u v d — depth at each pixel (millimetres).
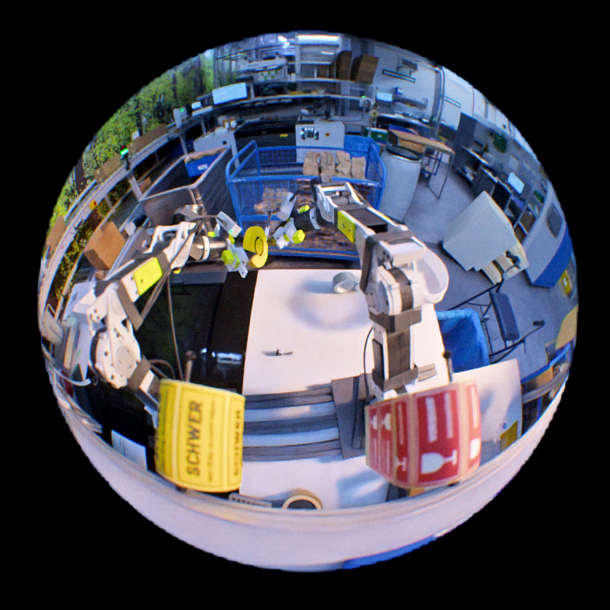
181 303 752
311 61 1787
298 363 626
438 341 649
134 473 97
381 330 335
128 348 222
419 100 3606
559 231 994
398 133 2292
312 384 593
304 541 83
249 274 803
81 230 1199
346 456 442
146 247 1532
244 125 2409
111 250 1136
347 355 637
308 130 2228
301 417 541
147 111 1448
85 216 923
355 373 607
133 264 276
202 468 128
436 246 2331
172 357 636
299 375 607
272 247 1838
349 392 535
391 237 281
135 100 903
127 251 1268
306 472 453
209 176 1460
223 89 1734
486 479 88
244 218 1578
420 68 2367
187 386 162
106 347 184
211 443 146
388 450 188
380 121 4790
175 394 157
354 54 2570
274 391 581
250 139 2306
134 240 1334
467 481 101
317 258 2187
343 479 438
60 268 927
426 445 140
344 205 405
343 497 405
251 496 403
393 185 2038
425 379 580
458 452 120
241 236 582
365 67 1424
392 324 299
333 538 85
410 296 293
